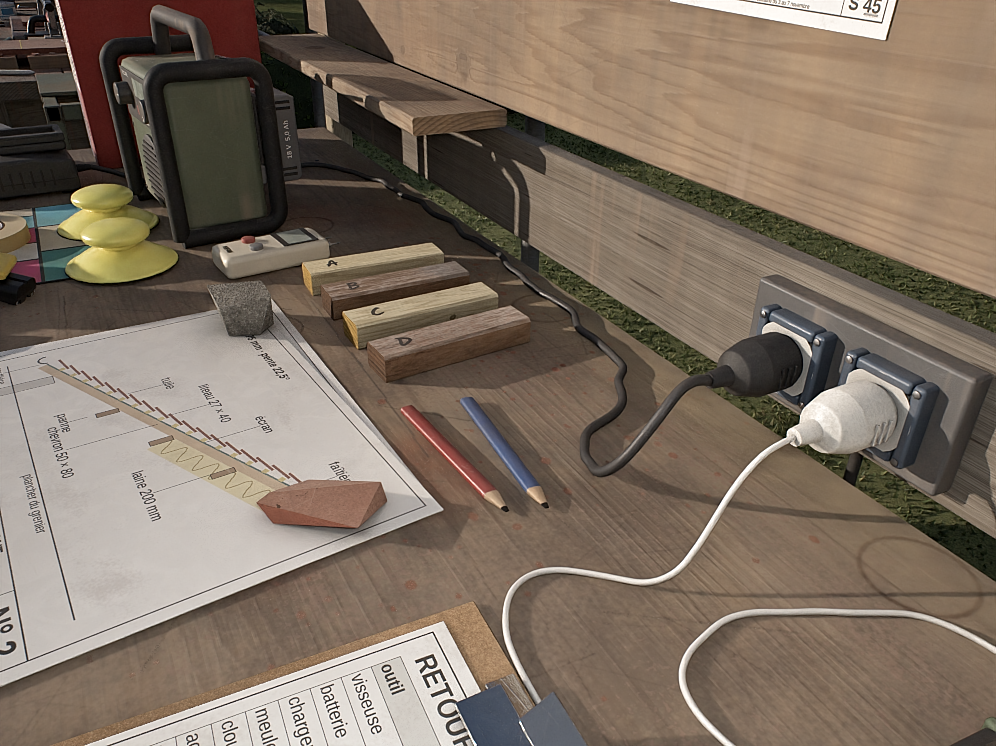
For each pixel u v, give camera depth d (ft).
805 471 2.051
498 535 1.819
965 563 1.768
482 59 3.113
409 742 1.347
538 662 1.512
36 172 3.813
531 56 2.800
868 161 1.724
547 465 2.055
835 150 1.790
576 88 2.606
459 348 2.494
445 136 3.616
